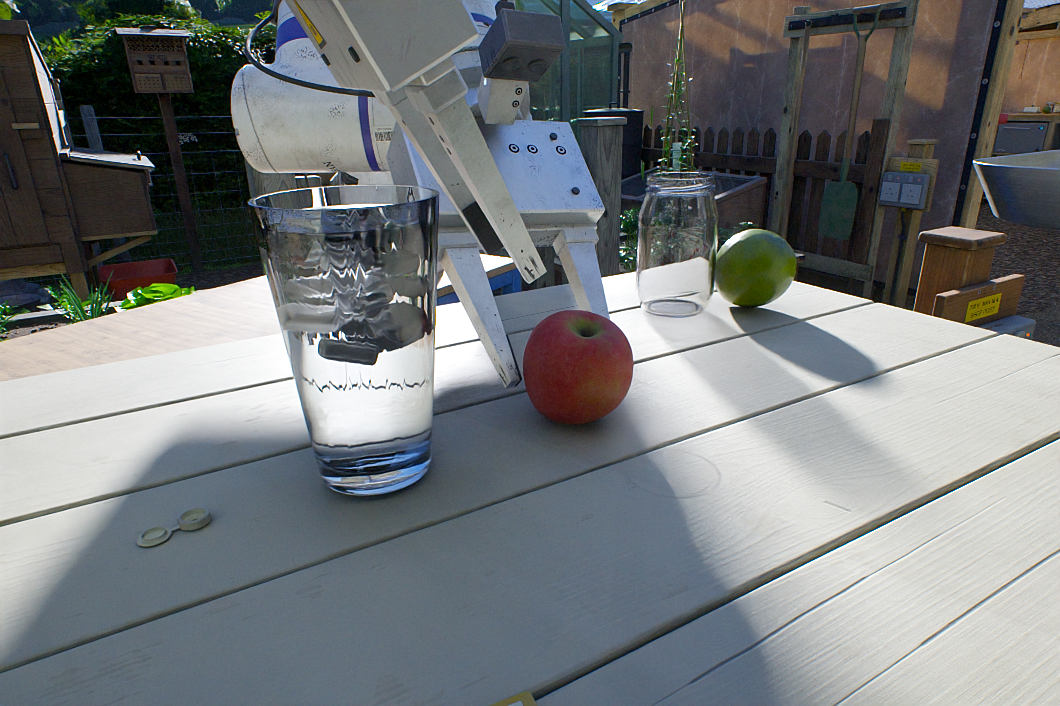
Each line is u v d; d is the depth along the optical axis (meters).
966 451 0.390
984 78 3.302
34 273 3.041
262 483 0.371
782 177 3.738
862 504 0.342
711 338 0.576
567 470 0.378
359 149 0.645
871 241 3.365
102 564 0.309
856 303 0.662
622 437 0.413
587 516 0.336
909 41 3.066
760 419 0.432
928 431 0.414
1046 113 6.937
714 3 4.594
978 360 0.519
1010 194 0.740
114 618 0.277
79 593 0.292
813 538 0.317
